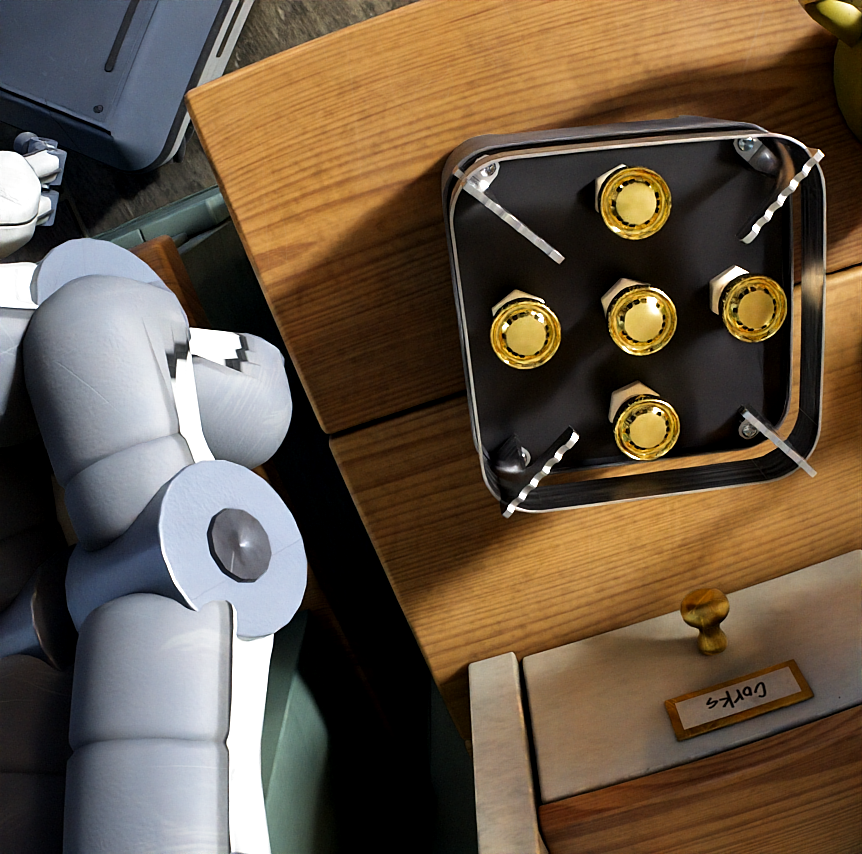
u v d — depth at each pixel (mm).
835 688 306
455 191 231
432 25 288
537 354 259
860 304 331
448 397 351
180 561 64
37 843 66
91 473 68
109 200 1175
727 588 387
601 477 362
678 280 272
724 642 350
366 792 493
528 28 289
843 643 326
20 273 77
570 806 303
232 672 63
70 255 81
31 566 79
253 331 572
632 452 274
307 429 629
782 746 290
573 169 257
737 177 258
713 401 289
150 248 418
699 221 264
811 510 371
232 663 64
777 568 383
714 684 334
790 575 377
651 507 368
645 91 298
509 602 387
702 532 374
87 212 1181
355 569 635
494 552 376
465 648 398
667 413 269
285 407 101
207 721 60
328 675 500
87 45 851
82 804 56
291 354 339
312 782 420
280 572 73
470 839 568
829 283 328
